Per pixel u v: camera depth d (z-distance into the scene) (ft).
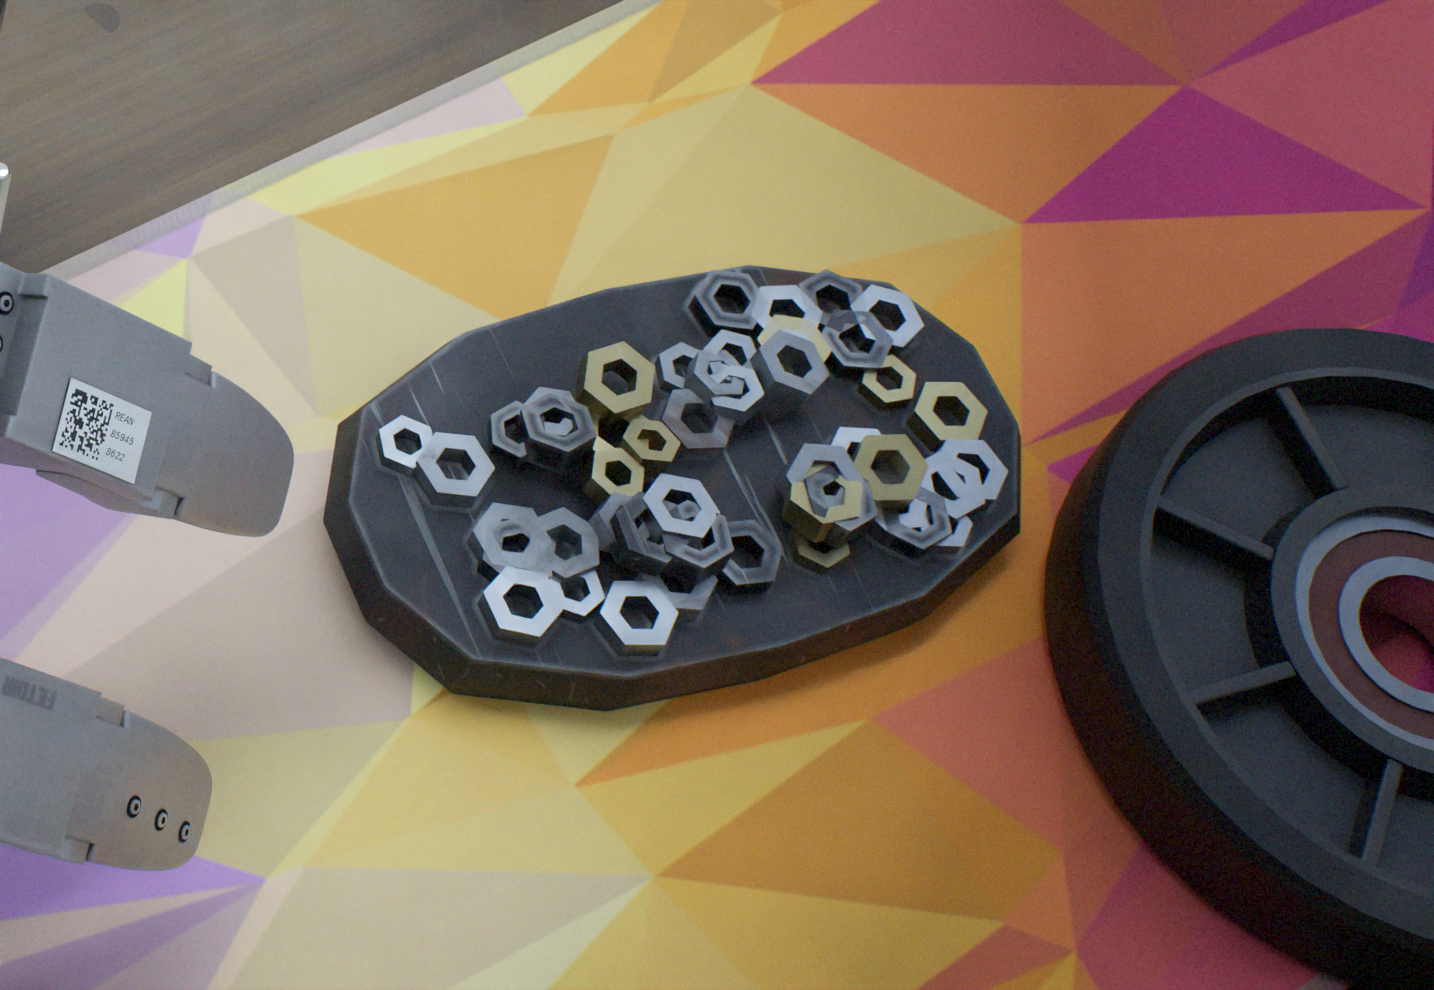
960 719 1.865
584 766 1.815
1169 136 2.139
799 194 2.069
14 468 1.876
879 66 2.140
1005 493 1.902
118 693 1.802
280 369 1.940
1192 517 1.879
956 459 1.893
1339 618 1.862
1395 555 1.895
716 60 2.124
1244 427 1.949
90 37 2.081
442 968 1.734
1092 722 1.837
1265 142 2.148
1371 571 1.884
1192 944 1.803
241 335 1.950
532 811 1.795
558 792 1.804
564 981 1.740
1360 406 1.970
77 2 2.096
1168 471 1.891
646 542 1.808
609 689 1.804
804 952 1.768
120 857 1.575
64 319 1.494
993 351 2.019
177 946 1.721
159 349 1.542
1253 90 2.173
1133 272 2.070
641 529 1.826
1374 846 1.770
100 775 1.550
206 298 1.962
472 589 1.816
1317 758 1.824
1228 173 2.128
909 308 1.951
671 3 2.147
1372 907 1.742
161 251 1.977
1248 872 1.765
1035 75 2.154
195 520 1.604
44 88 2.053
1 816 1.479
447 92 2.078
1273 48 2.197
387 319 1.971
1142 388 2.018
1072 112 2.140
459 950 1.742
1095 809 1.843
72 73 2.063
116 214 2.004
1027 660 1.894
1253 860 1.757
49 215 1.997
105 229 1.997
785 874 1.794
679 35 2.132
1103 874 1.820
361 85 2.089
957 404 1.922
